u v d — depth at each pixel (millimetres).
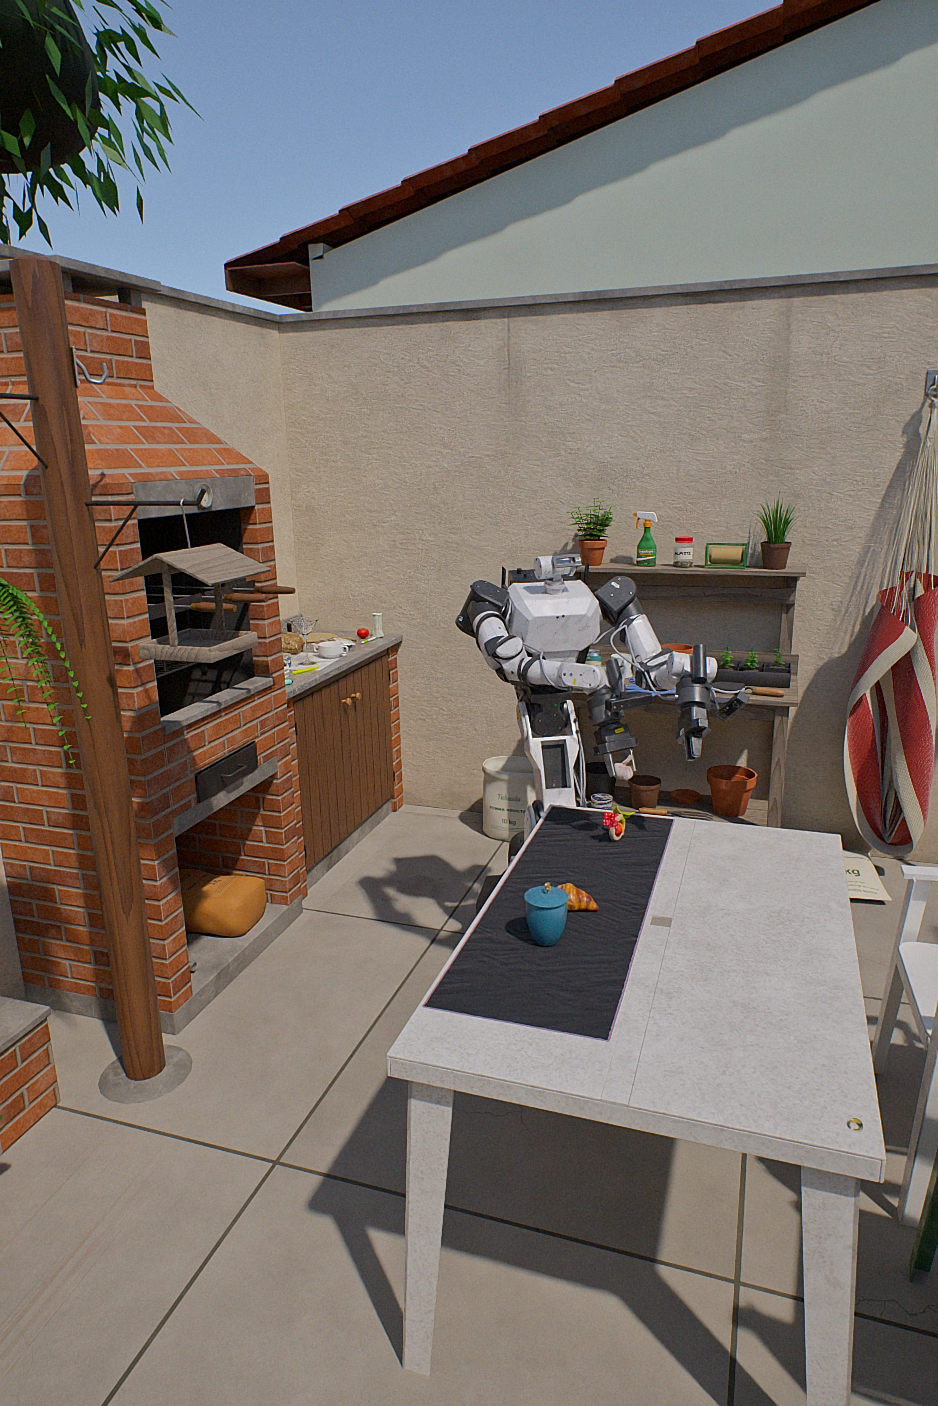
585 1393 1714
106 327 2661
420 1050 1585
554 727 2873
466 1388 1727
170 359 3433
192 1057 2686
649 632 2681
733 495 3695
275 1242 2052
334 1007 2911
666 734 4047
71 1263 2013
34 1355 1811
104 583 2427
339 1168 2258
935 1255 1988
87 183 7072
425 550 4186
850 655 3712
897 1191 2158
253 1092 2533
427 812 4461
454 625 4238
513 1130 2371
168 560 1996
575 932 1958
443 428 4009
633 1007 1694
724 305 3525
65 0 6269
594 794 3866
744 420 3608
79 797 2657
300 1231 2080
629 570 3740
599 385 3750
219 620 2248
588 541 3786
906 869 2350
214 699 2895
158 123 6635
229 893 3182
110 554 2397
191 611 3192
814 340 3457
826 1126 1392
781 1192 2160
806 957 1847
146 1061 2558
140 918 2467
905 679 3484
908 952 2334
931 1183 1864
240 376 3876
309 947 3267
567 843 2399
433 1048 1590
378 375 4041
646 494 3804
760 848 2348
